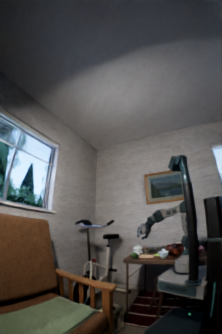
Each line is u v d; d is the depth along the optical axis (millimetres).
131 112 1812
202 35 748
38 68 1112
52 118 1758
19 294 560
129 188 2176
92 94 1519
